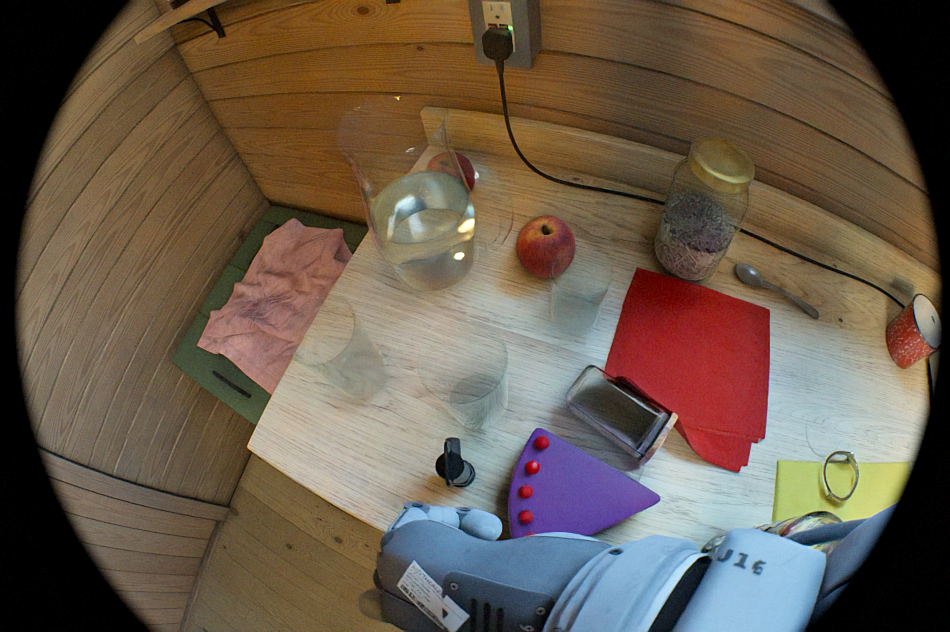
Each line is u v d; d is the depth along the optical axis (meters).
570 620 0.081
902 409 0.322
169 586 0.866
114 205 0.621
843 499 0.287
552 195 0.563
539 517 0.320
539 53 0.451
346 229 0.988
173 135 0.715
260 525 1.147
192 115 0.745
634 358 0.428
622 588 0.079
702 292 0.446
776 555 0.070
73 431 0.574
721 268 0.474
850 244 0.416
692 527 0.331
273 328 0.834
